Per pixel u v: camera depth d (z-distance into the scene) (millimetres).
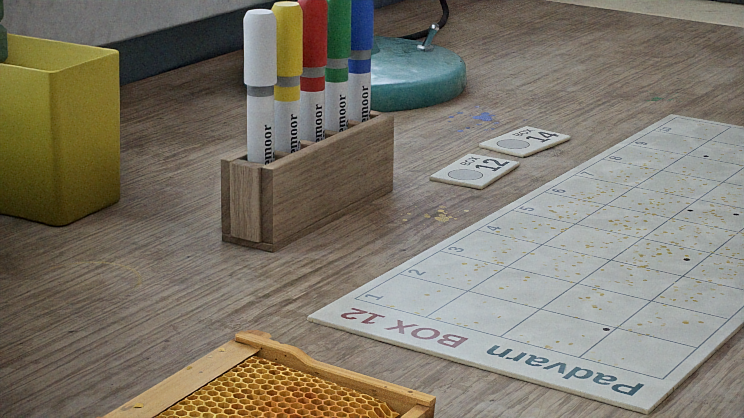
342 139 918
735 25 1475
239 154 883
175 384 651
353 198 942
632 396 700
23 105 891
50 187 900
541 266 853
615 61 1324
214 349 749
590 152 1069
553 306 799
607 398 699
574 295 814
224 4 1260
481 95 1210
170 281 832
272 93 864
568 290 820
